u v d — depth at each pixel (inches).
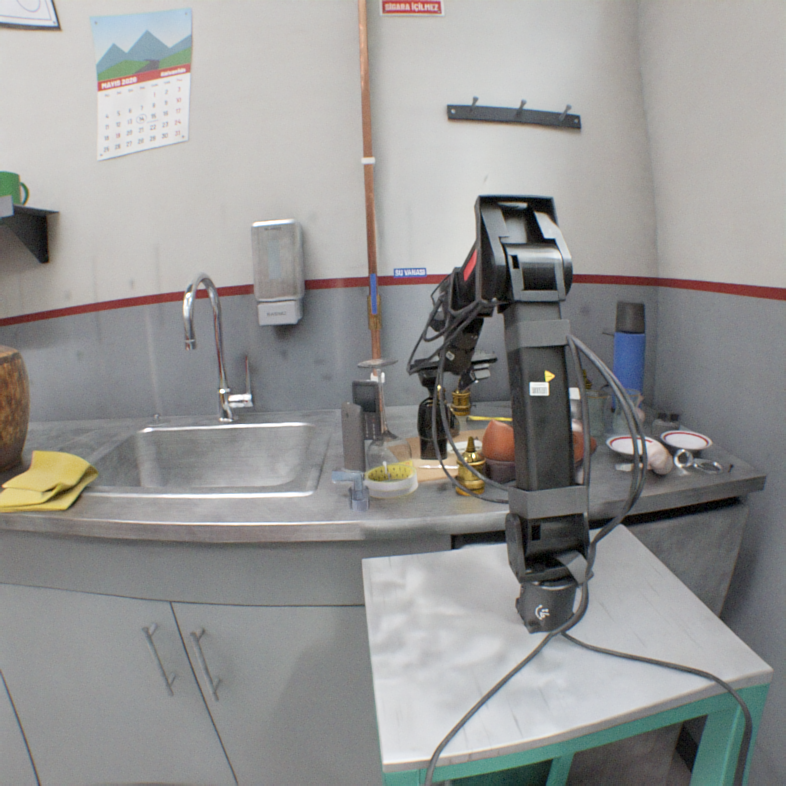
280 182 44.02
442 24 40.28
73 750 33.23
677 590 19.21
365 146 41.70
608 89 42.12
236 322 47.07
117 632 29.95
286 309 42.92
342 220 45.15
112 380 47.91
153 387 48.27
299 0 39.09
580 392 17.95
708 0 31.71
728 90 30.38
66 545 28.16
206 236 44.94
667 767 34.04
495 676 16.00
